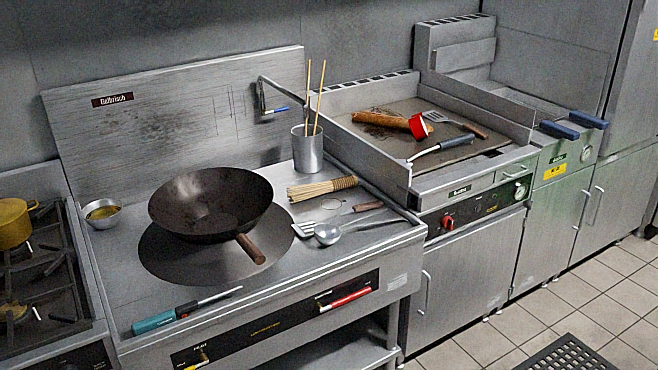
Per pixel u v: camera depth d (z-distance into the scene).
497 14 2.214
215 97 1.746
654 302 2.242
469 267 1.807
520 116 1.768
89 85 1.511
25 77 1.459
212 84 1.720
